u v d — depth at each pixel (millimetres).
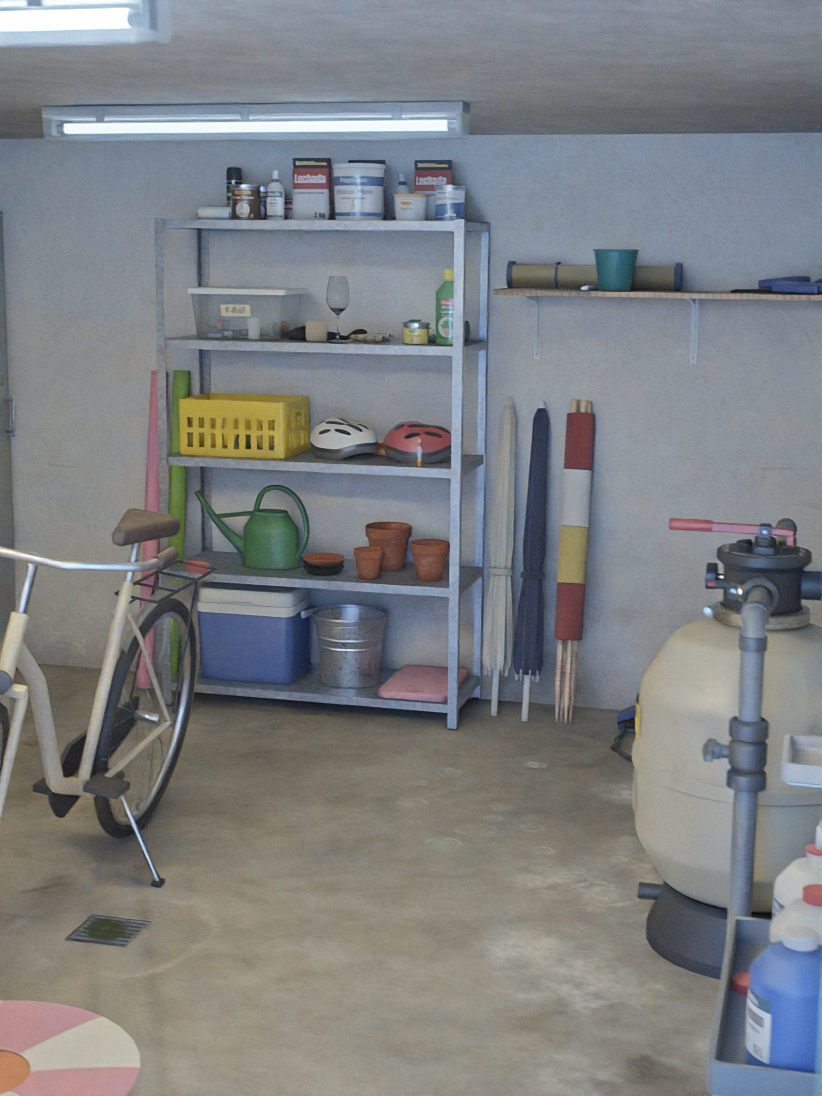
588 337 5702
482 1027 3472
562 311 5709
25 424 6308
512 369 5789
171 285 6059
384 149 5770
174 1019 3493
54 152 6086
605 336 5686
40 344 6234
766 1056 2697
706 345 5604
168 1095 3179
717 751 3428
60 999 3580
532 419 5802
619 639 5859
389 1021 3494
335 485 6031
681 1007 3574
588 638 5887
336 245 5874
